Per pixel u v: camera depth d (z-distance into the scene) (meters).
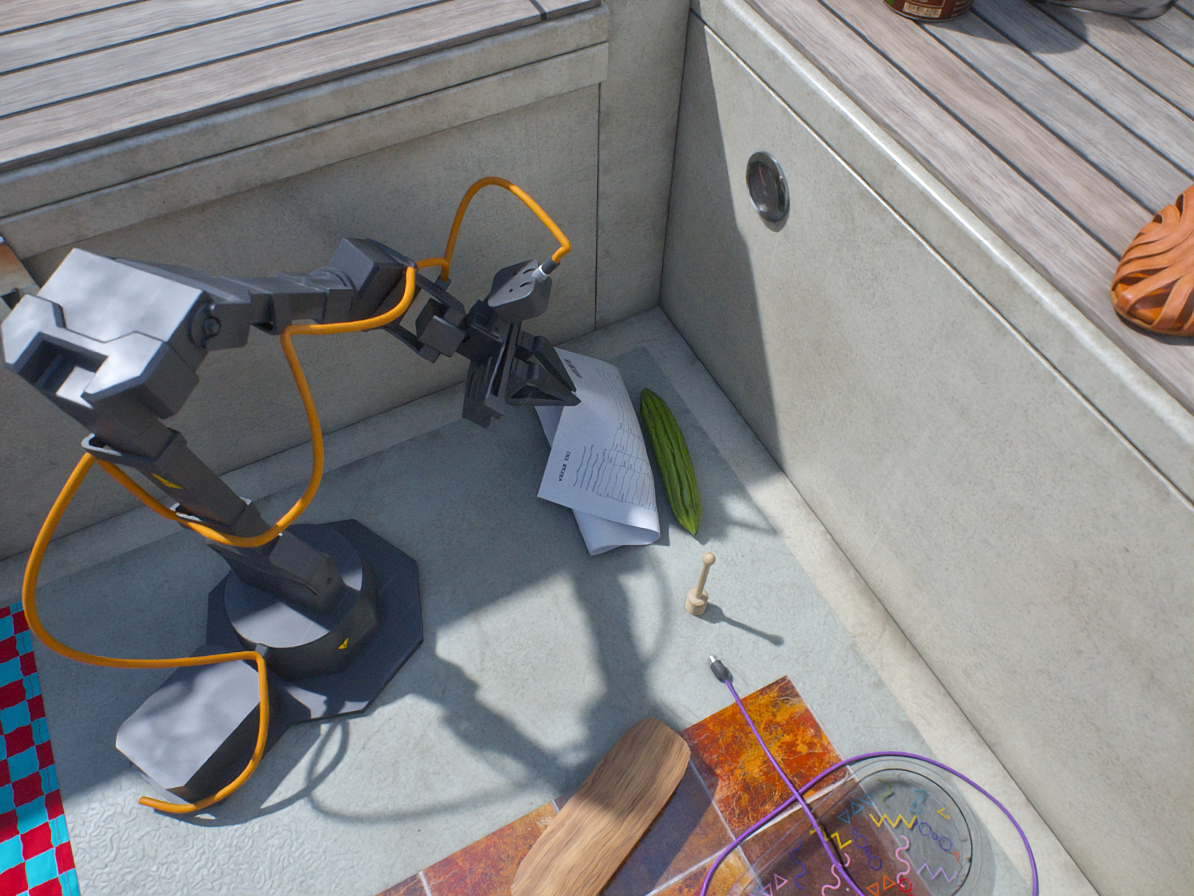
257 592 0.789
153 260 0.715
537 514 0.930
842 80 0.655
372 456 0.966
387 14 0.694
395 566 0.885
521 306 0.748
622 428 0.910
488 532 0.918
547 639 0.855
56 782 0.776
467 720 0.812
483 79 0.712
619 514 0.901
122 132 0.614
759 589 0.887
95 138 0.608
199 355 0.503
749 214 0.821
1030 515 0.636
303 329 0.604
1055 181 0.596
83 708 0.813
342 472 0.955
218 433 0.903
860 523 0.859
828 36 0.684
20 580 0.882
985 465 0.659
